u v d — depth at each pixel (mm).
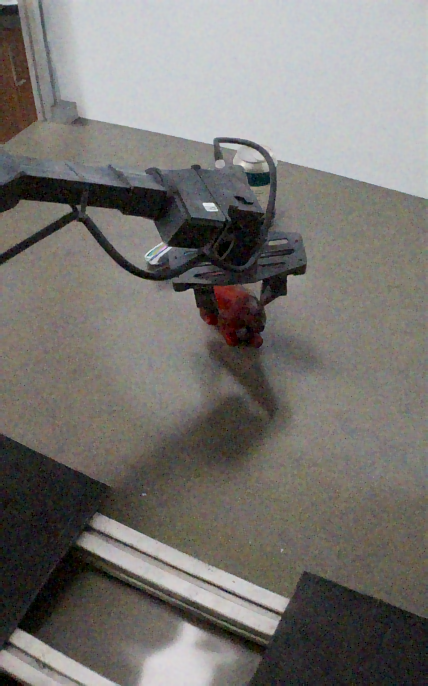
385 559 652
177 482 724
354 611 569
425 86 961
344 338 870
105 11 1123
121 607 623
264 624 570
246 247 665
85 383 825
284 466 736
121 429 775
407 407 788
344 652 542
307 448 752
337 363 840
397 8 897
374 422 774
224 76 1113
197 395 809
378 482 717
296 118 1107
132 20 1113
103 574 648
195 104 1180
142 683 569
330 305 914
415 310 905
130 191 532
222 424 778
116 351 862
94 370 840
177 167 1171
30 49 1207
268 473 730
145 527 686
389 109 1016
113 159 1198
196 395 809
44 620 612
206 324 893
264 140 1167
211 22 1051
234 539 674
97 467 739
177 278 730
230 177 627
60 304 927
